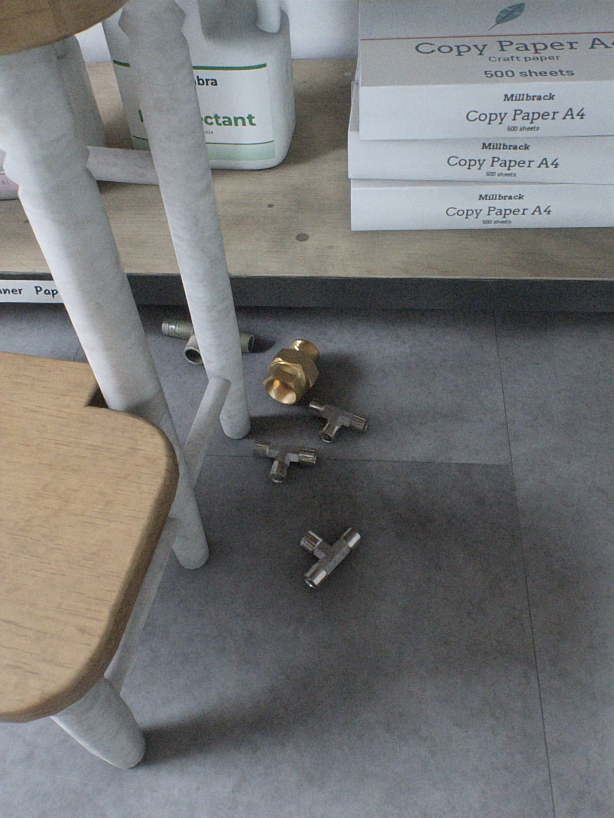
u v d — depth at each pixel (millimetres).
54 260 360
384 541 647
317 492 682
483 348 785
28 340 824
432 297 731
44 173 322
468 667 575
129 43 426
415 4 737
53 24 267
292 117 857
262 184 821
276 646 592
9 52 268
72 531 393
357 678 573
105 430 435
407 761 534
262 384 767
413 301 737
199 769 537
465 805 515
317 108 917
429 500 671
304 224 772
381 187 720
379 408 740
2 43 264
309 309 835
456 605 607
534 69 645
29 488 412
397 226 755
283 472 680
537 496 668
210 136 805
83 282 370
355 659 583
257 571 634
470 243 741
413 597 613
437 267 720
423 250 737
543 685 563
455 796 519
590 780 521
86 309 384
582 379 752
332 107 916
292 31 978
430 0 741
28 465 422
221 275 559
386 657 583
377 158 710
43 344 819
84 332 400
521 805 513
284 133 821
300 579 628
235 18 757
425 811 514
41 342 821
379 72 654
